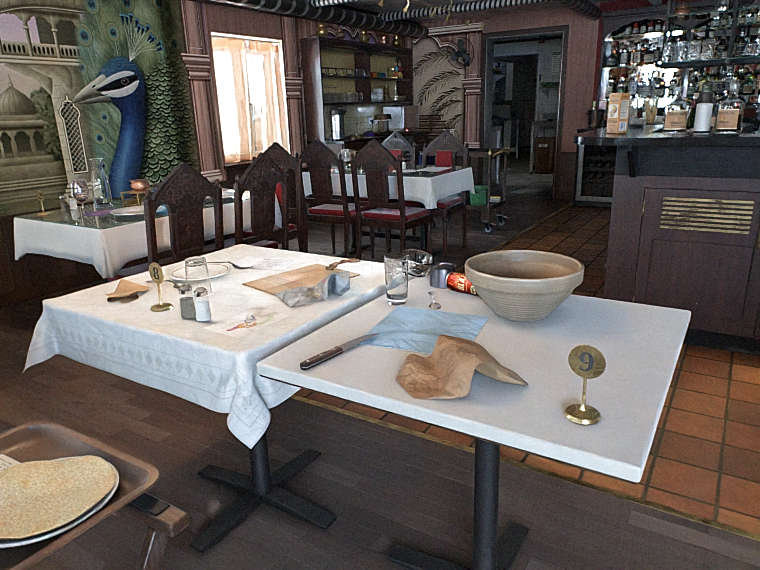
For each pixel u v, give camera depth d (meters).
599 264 4.611
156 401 2.649
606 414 0.987
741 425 2.324
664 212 2.936
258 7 5.288
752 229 2.765
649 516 1.835
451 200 4.929
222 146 5.480
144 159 4.794
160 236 2.968
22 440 0.985
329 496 1.968
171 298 1.663
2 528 0.749
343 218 4.583
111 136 4.525
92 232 2.730
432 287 1.692
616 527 1.792
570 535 1.765
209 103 5.286
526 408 1.013
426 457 2.167
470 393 1.070
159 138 4.890
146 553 0.807
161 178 4.956
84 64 4.278
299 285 1.734
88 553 1.755
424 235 4.794
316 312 1.505
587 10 6.266
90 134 4.382
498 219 6.071
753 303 2.844
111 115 4.503
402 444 2.253
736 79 6.184
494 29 7.550
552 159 10.263
